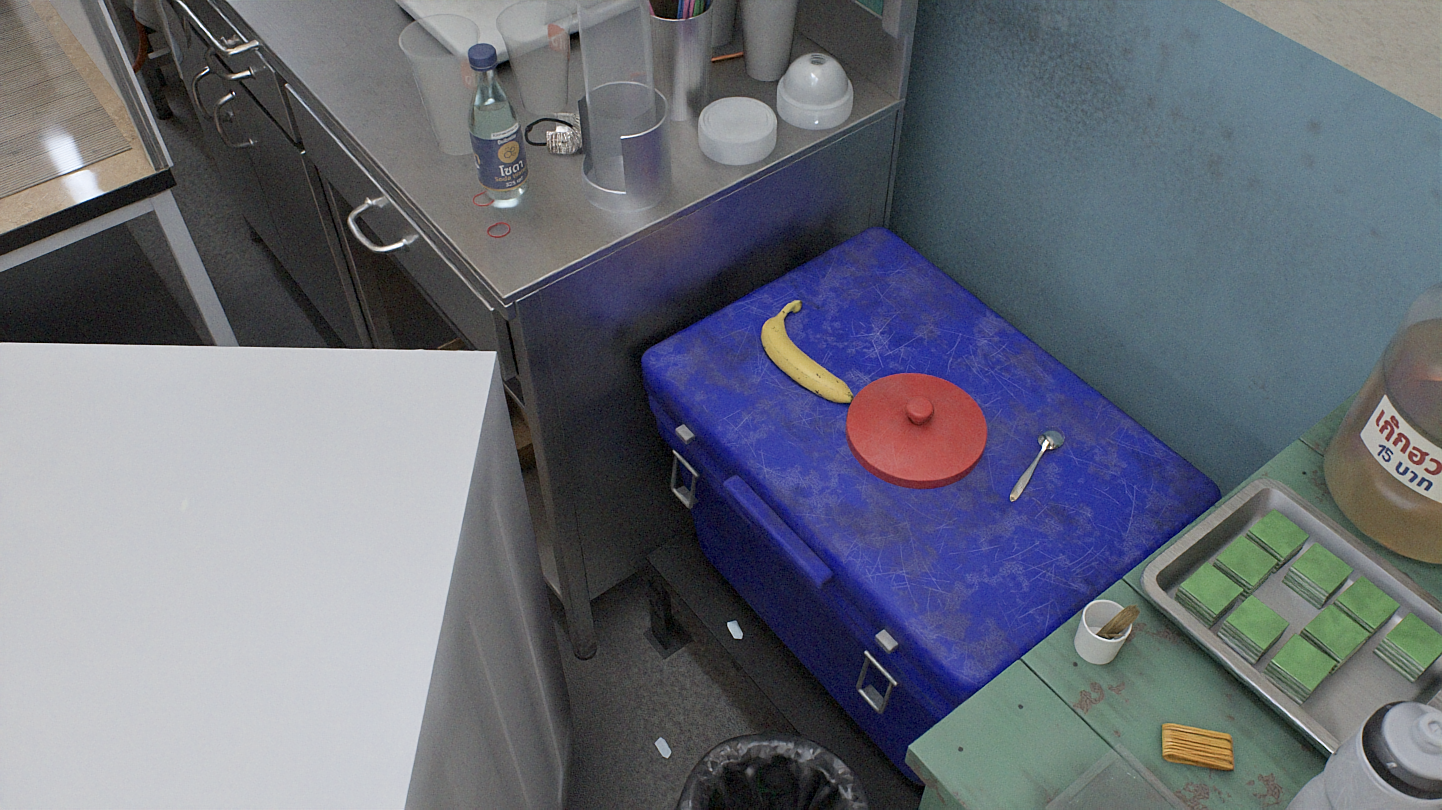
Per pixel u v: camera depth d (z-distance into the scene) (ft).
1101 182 5.208
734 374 4.977
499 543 4.379
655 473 5.931
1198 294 5.068
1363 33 3.964
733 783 5.349
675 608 6.873
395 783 3.215
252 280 8.585
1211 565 3.823
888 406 4.764
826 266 5.396
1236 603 3.850
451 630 3.645
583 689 6.545
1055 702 3.641
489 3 5.615
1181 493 4.594
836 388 4.825
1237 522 3.998
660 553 6.172
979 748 3.546
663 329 5.254
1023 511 4.538
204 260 8.717
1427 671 3.696
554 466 5.368
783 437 4.763
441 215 4.812
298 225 6.932
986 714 3.616
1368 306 4.438
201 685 3.397
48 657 3.451
